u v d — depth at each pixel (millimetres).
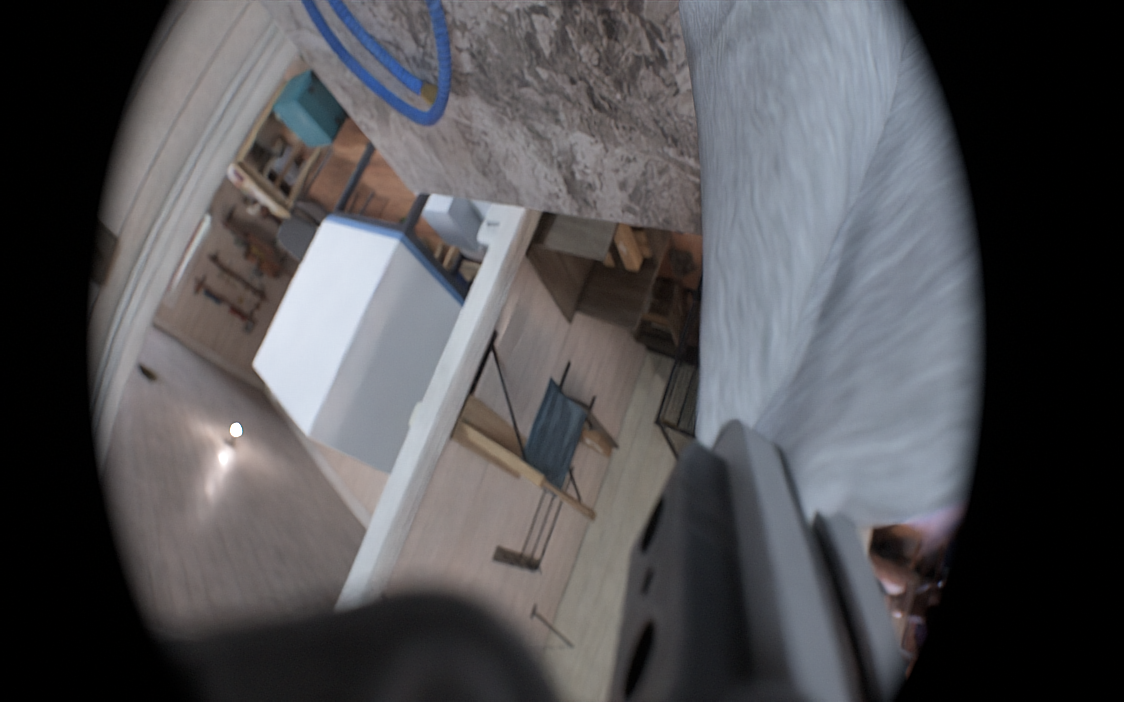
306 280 2127
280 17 492
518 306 1762
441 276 2003
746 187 64
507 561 2040
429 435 1493
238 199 5171
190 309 4928
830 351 53
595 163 418
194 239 4885
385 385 1859
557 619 2641
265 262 5416
